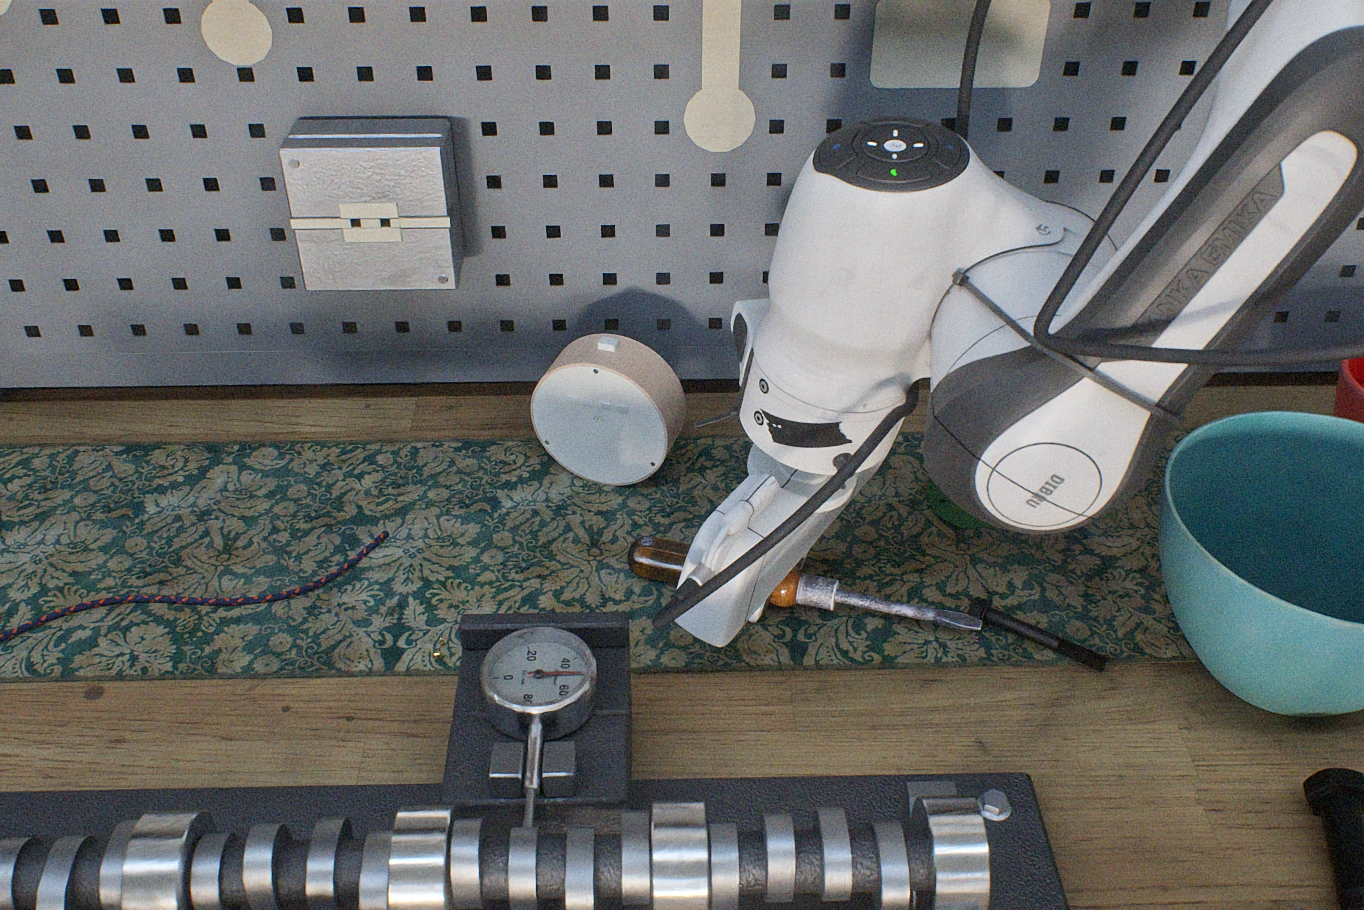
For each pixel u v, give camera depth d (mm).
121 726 756
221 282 942
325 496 920
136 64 846
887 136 624
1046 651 803
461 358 985
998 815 685
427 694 775
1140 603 837
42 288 941
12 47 837
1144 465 578
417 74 908
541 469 945
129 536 886
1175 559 723
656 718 761
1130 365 547
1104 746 746
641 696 775
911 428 987
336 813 688
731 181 905
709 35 844
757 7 834
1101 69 864
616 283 1004
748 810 691
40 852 581
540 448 965
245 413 1000
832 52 853
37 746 744
